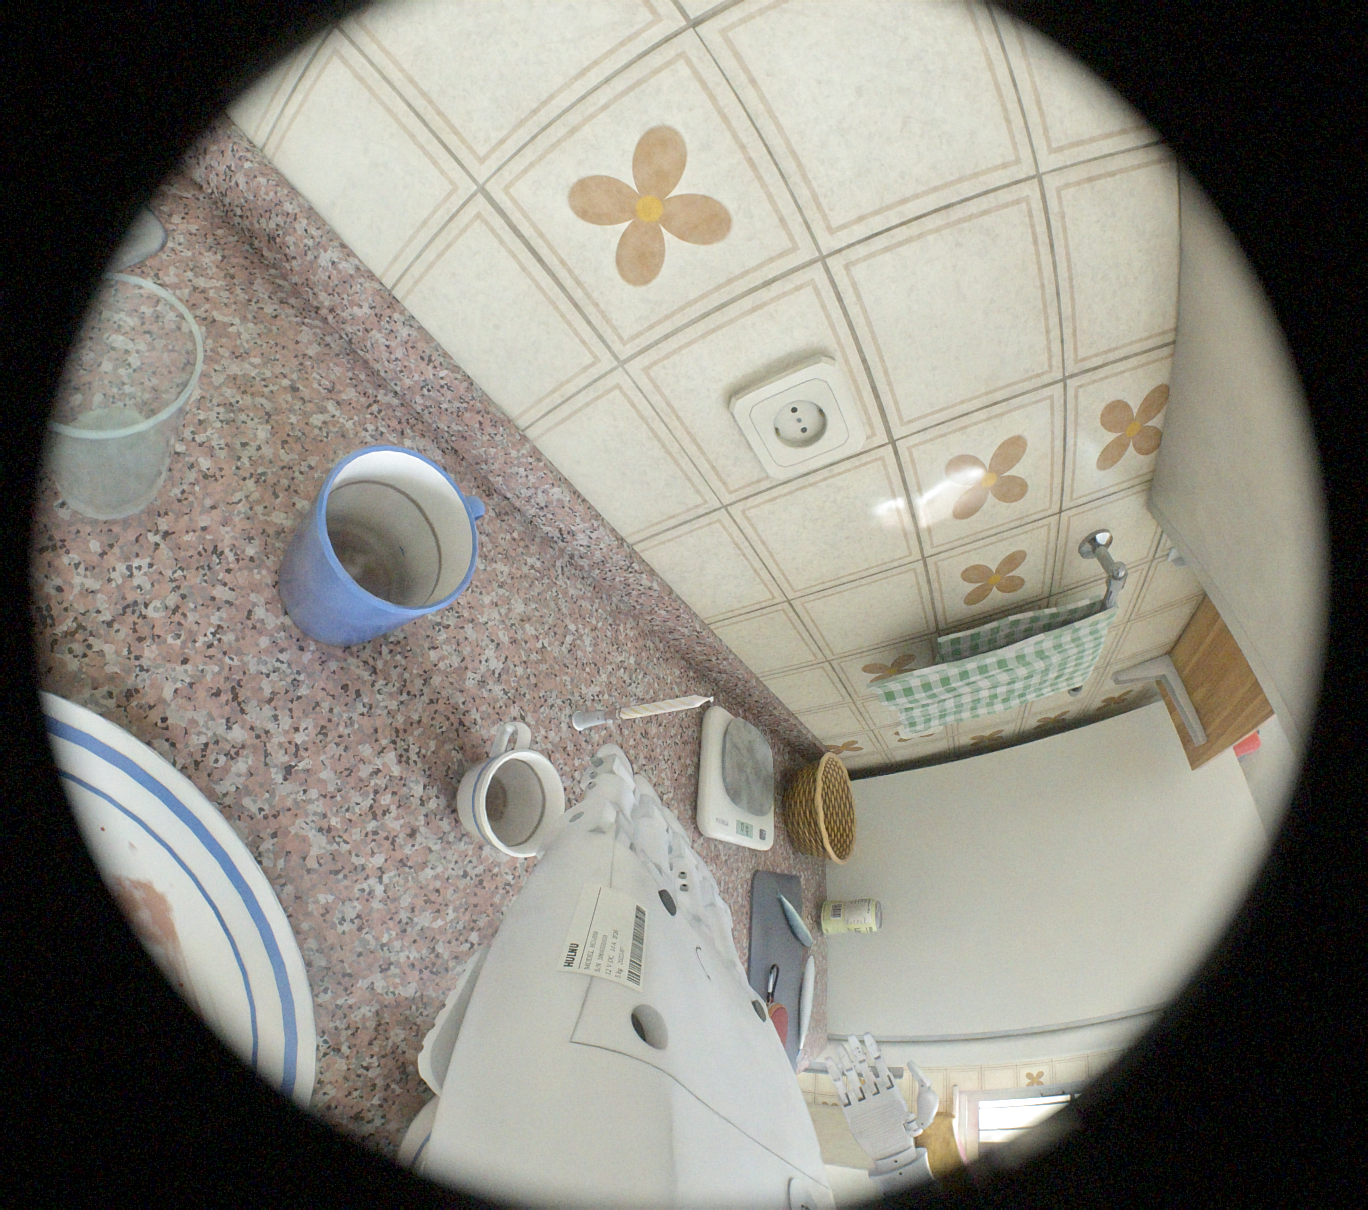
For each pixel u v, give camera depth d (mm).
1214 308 140
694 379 289
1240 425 155
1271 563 153
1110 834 517
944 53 115
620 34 128
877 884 723
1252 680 297
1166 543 338
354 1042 121
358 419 249
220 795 127
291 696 174
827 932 639
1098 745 618
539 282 240
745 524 390
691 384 292
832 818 799
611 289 243
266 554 180
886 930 655
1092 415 256
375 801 194
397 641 240
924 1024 502
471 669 282
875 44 120
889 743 803
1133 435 259
